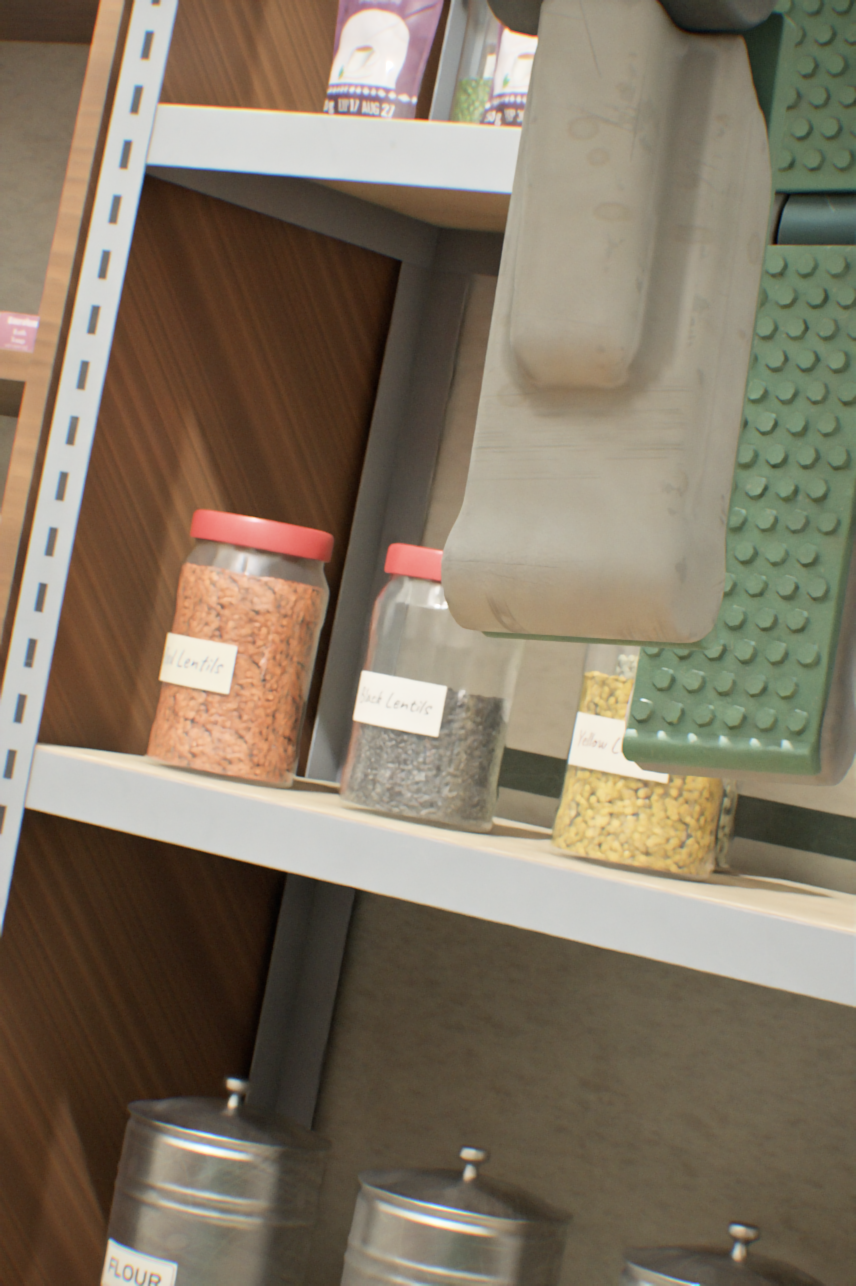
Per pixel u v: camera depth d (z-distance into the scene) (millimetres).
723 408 344
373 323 2578
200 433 2440
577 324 341
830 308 427
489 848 2059
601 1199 2440
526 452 348
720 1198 2382
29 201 2886
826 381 424
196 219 2402
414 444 2596
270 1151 2289
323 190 2485
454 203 2446
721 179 344
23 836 2355
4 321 2461
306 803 2189
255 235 2455
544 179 345
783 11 444
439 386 2588
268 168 2219
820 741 413
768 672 418
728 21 343
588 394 345
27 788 2281
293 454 2526
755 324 351
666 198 344
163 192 2371
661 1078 2422
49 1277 2442
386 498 2602
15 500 2314
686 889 2008
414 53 2312
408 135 2153
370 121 2173
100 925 2432
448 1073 2531
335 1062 2593
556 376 345
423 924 2559
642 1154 2424
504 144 2108
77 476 2283
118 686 2410
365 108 2315
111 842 2428
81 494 2280
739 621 421
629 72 341
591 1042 2460
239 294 2451
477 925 2531
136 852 2451
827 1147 2337
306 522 2550
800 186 441
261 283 2468
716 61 347
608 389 343
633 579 338
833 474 420
